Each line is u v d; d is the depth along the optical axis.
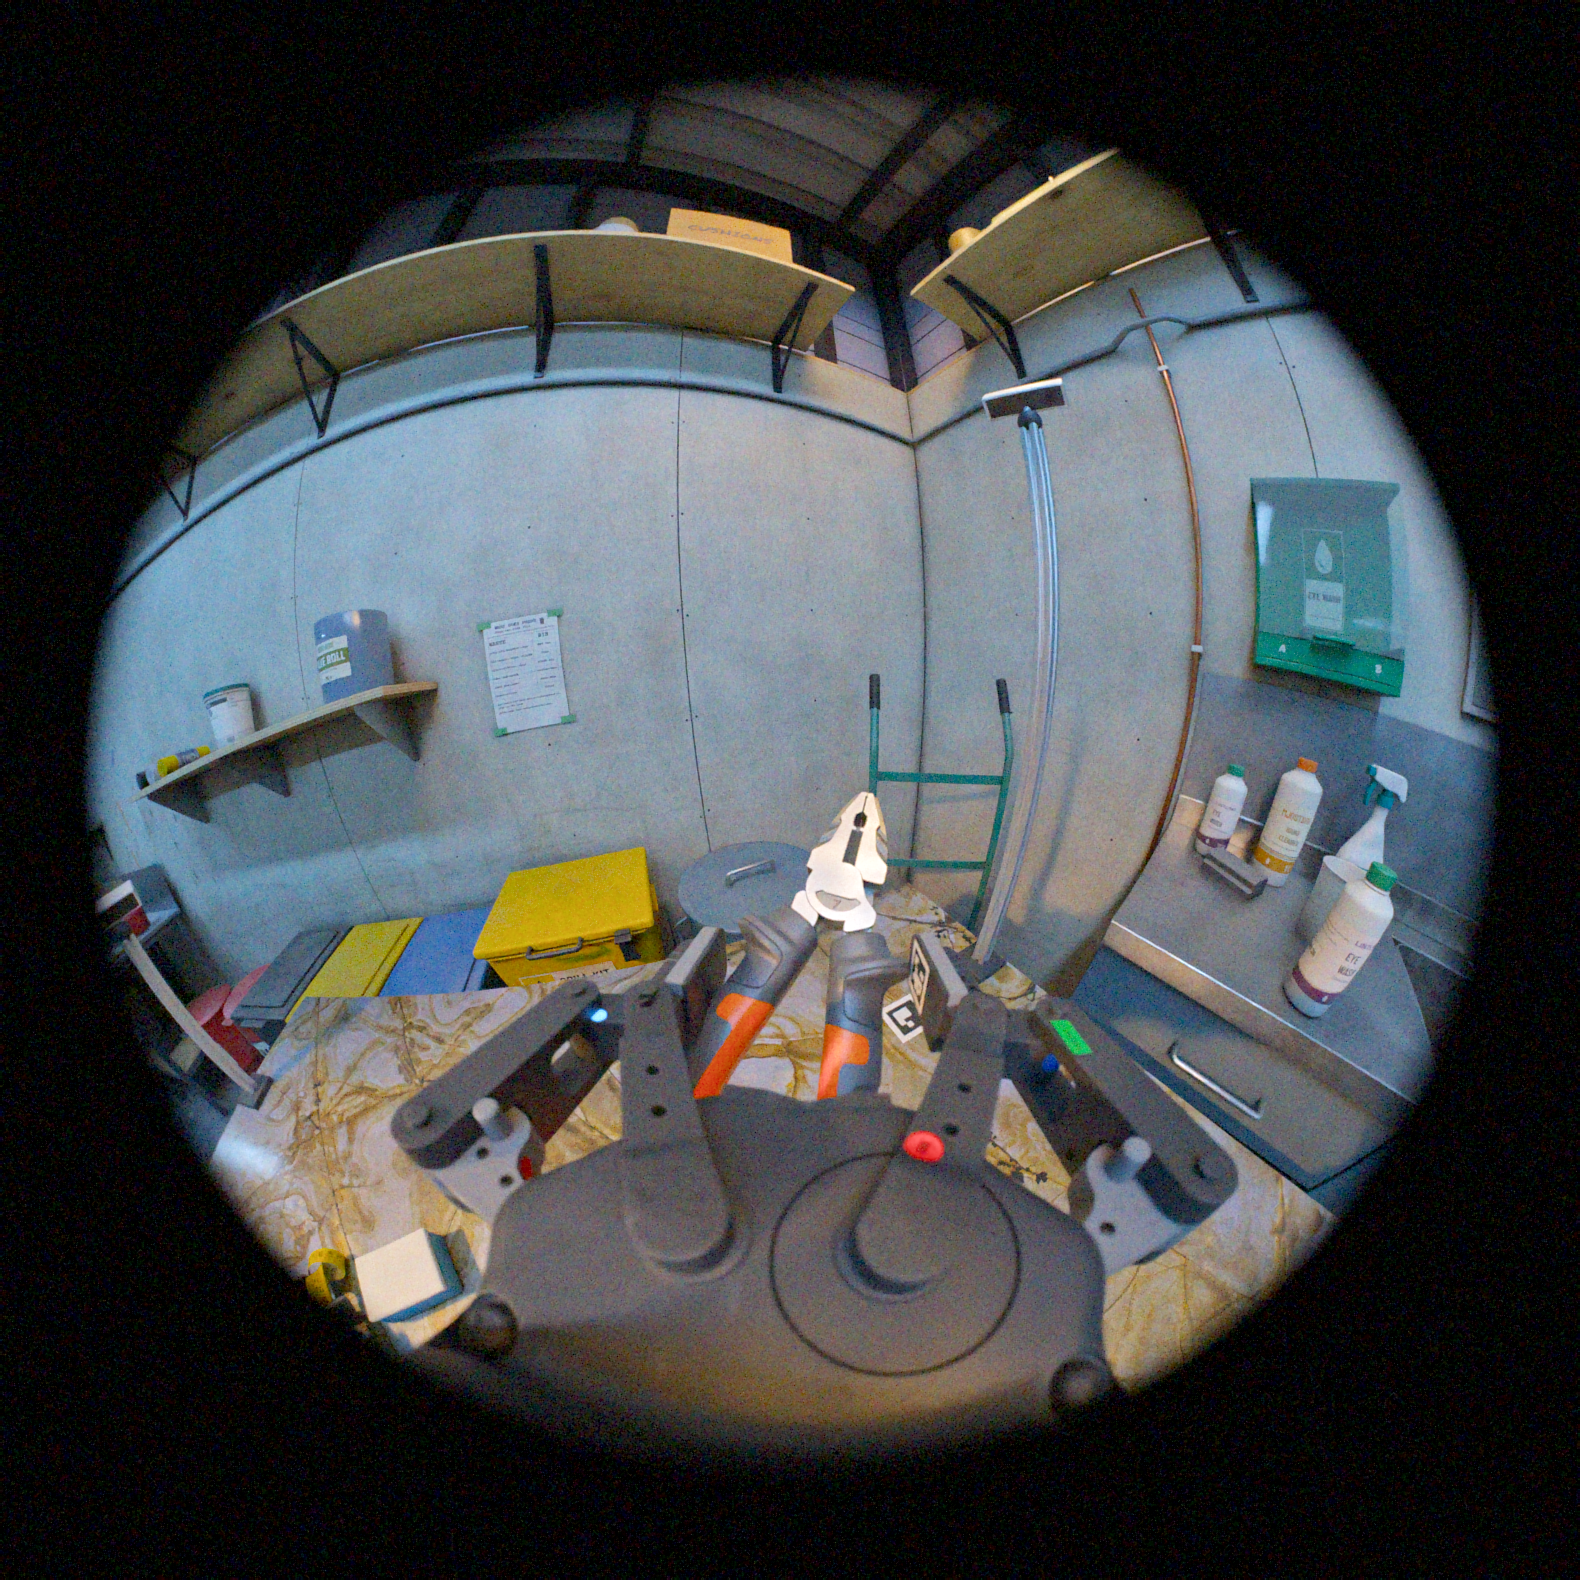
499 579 0.615
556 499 0.608
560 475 0.587
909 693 1.270
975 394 0.645
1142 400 0.279
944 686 1.199
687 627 0.875
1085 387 0.372
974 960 0.420
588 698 0.816
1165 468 0.330
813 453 0.836
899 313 0.695
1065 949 0.845
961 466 0.826
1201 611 0.380
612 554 0.726
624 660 0.829
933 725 1.293
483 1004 0.332
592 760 0.865
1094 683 0.692
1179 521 0.362
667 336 0.509
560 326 0.365
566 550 0.670
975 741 1.118
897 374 0.852
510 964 0.546
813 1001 0.400
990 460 0.728
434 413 0.331
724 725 1.005
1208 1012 0.188
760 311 0.483
